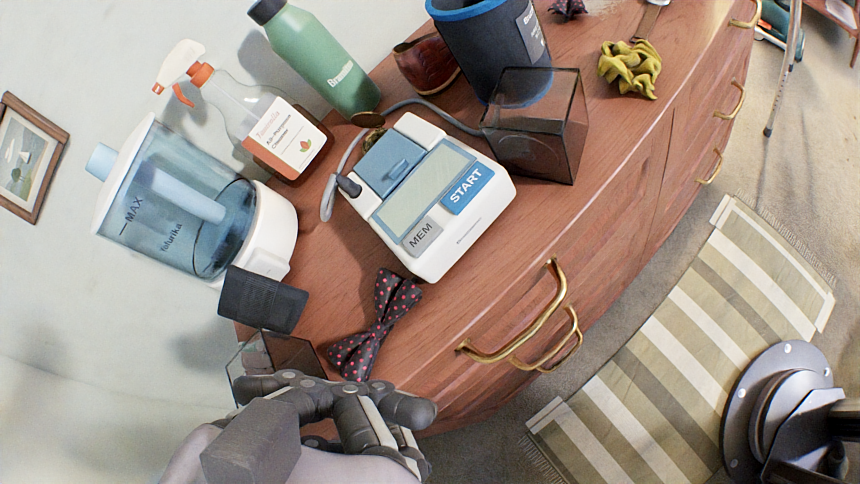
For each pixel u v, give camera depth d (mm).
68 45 275
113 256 513
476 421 832
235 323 477
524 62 306
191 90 444
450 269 325
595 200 277
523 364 497
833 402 253
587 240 373
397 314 314
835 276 435
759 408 460
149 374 732
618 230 427
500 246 307
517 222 307
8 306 379
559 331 629
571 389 892
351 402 131
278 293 390
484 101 381
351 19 508
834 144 499
